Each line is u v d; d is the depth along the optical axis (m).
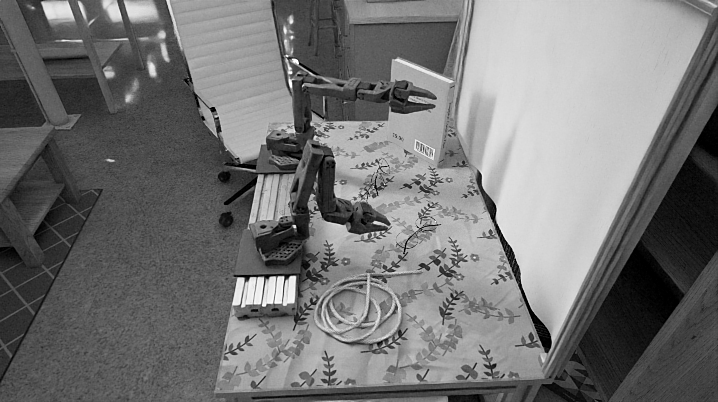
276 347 0.860
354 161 1.331
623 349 0.947
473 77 1.313
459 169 1.307
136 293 2.019
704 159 0.899
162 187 2.598
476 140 1.279
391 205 1.181
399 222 1.132
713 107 0.479
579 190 0.745
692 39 0.499
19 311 1.933
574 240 0.774
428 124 1.263
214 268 2.136
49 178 2.650
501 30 1.083
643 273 1.108
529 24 0.935
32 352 1.792
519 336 0.885
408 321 0.908
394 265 1.022
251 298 0.897
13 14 2.637
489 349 0.862
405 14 1.934
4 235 2.082
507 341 0.876
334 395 0.841
